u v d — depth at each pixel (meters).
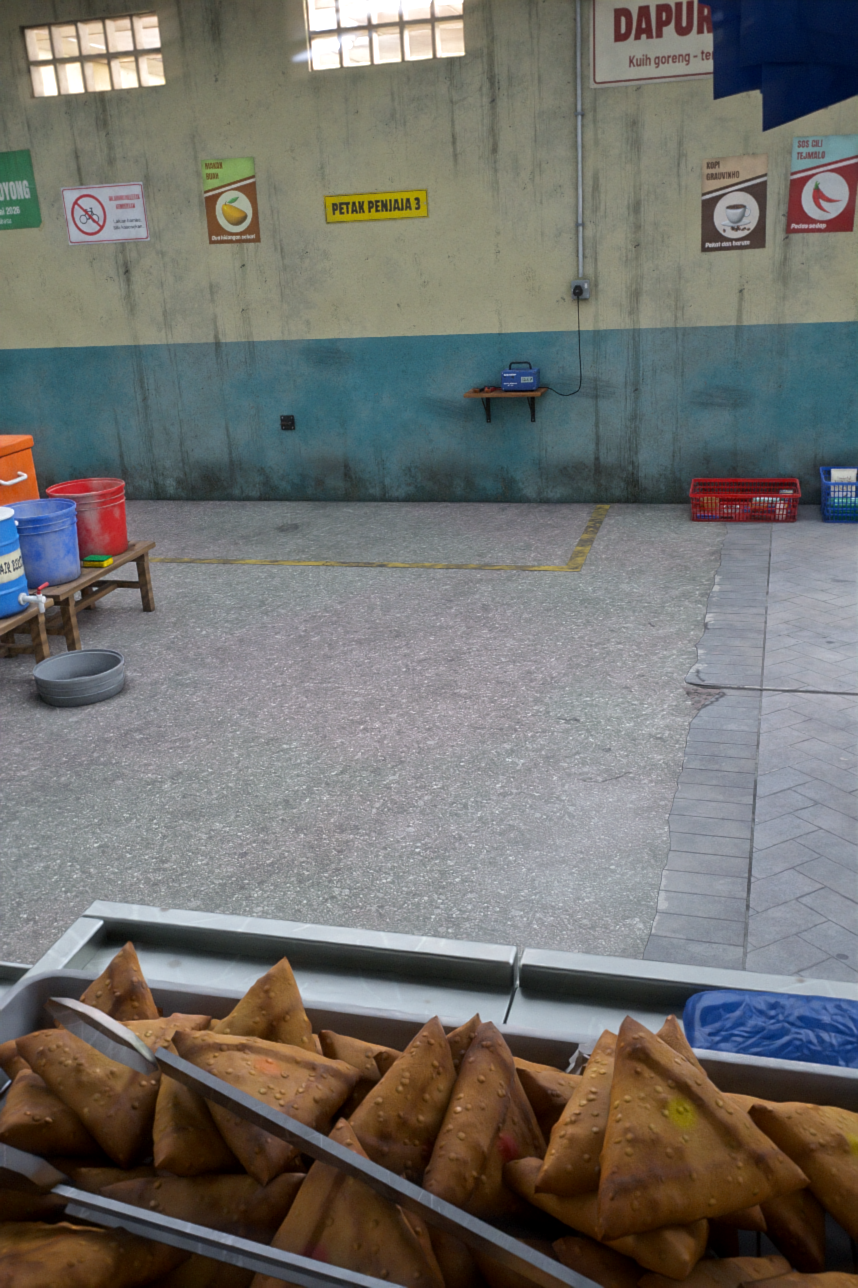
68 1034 0.525
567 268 5.674
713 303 5.556
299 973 0.704
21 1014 0.631
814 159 5.231
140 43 5.905
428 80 5.539
